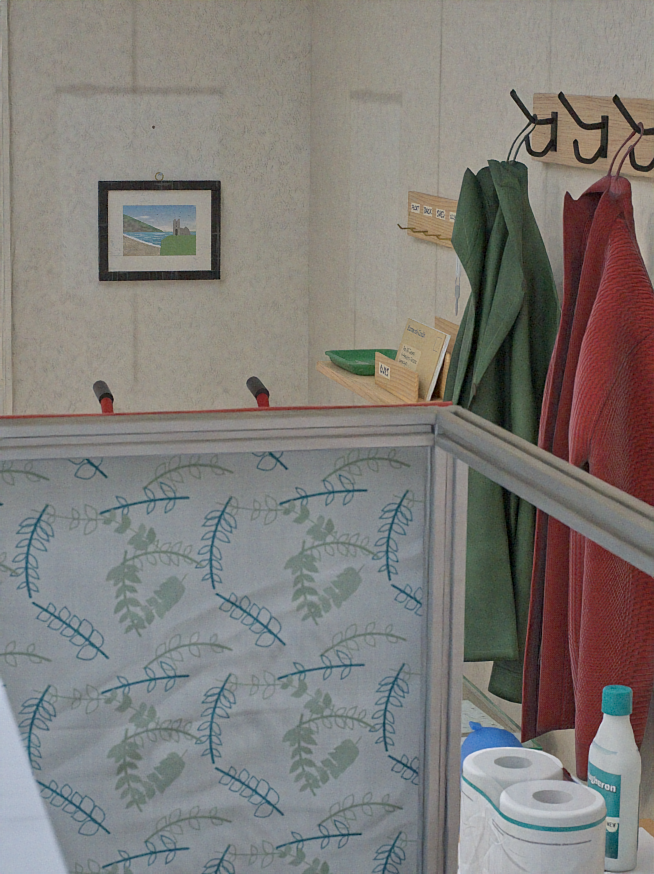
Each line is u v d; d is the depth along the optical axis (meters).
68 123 4.404
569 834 2.134
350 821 1.847
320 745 1.830
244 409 1.759
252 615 1.795
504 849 2.169
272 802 1.834
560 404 2.702
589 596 2.659
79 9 4.368
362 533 1.801
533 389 3.099
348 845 1.850
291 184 4.549
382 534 1.805
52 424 1.674
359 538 1.801
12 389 4.455
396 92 3.894
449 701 1.806
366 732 1.835
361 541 1.802
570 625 2.731
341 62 4.269
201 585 1.773
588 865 2.150
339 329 4.356
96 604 1.752
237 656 1.797
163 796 1.797
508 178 3.008
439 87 3.639
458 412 1.756
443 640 1.799
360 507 1.796
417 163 3.780
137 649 1.768
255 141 4.512
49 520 1.731
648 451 2.679
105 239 4.445
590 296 2.685
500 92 3.331
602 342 2.633
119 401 4.539
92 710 1.767
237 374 4.594
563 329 2.688
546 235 3.150
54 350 4.483
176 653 1.777
